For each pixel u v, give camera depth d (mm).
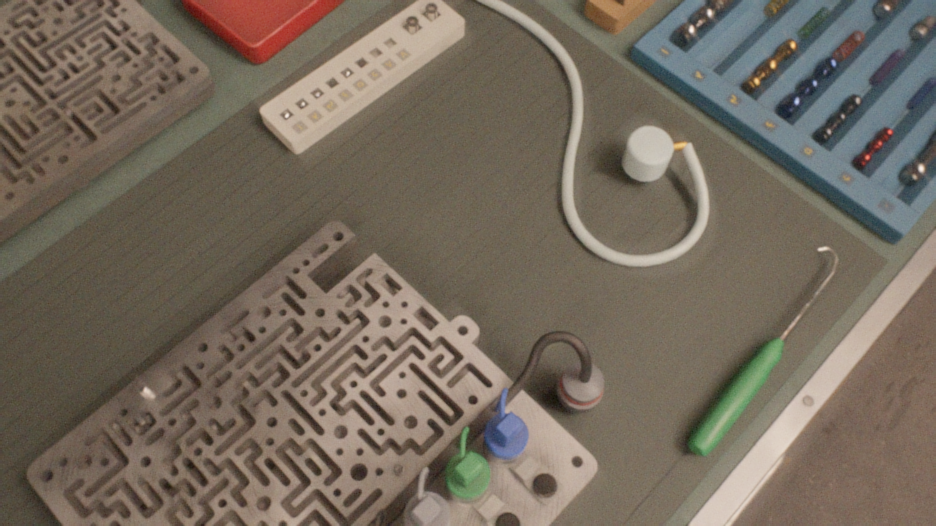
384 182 547
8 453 463
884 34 602
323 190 543
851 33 608
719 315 510
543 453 441
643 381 490
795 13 609
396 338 468
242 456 437
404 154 557
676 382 490
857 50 599
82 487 428
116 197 541
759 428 482
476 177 551
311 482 440
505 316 506
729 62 591
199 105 575
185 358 460
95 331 496
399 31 587
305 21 596
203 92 553
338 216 535
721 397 476
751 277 522
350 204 539
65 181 514
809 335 506
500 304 510
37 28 562
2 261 519
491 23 609
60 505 424
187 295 508
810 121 566
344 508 426
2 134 533
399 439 443
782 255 530
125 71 547
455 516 426
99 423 443
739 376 481
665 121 574
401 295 480
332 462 445
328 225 500
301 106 556
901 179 553
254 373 457
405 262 522
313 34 606
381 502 428
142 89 541
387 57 577
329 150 557
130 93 545
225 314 472
